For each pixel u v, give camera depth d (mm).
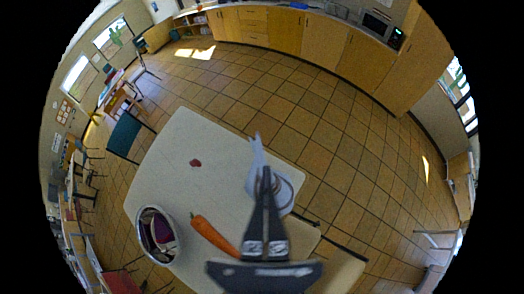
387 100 1197
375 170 1172
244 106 1523
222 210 482
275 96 1539
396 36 474
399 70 745
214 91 1650
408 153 1167
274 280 74
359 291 710
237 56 1895
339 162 1243
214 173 528
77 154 789
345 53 1134
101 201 1277
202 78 1778
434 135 994
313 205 1144
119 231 1110
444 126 677
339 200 1130
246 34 1669
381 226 964
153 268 960
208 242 443
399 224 911
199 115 624
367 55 942
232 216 473
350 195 1131
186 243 442
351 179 1178
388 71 893
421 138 1200
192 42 2401
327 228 1059
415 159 1121
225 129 585
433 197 849
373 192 1103
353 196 1123
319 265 81
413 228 822
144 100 1836
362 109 1421
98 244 962
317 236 676
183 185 521
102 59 1576
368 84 1261
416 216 867
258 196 156
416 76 588
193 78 1809
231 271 80
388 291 542
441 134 811
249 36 1689
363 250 915
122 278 506
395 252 789
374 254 865
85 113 1944
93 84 1784
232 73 1742
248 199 489
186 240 446
